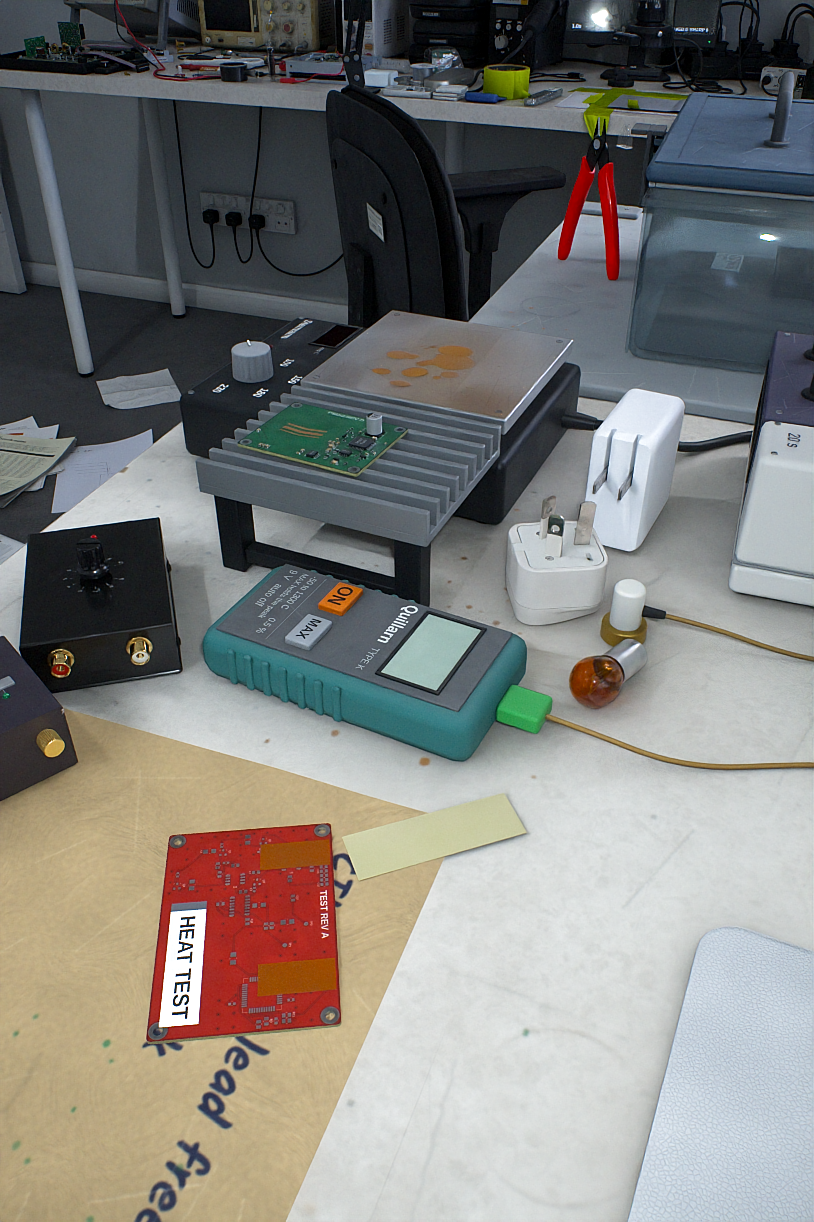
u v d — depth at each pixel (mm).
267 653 435
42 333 2868
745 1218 271
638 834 386
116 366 2679
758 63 2051
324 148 2630
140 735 425
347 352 600
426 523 454
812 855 378
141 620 445
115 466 2229
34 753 391
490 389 559
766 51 2101
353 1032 318
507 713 418
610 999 329
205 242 2917
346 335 671
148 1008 324
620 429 512
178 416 2436
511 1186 282
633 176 2396
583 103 1835
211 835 381
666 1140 288
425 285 1273
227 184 2788
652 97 1879
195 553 542
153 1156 287
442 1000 329
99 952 341
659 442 509
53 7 2674
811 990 327
